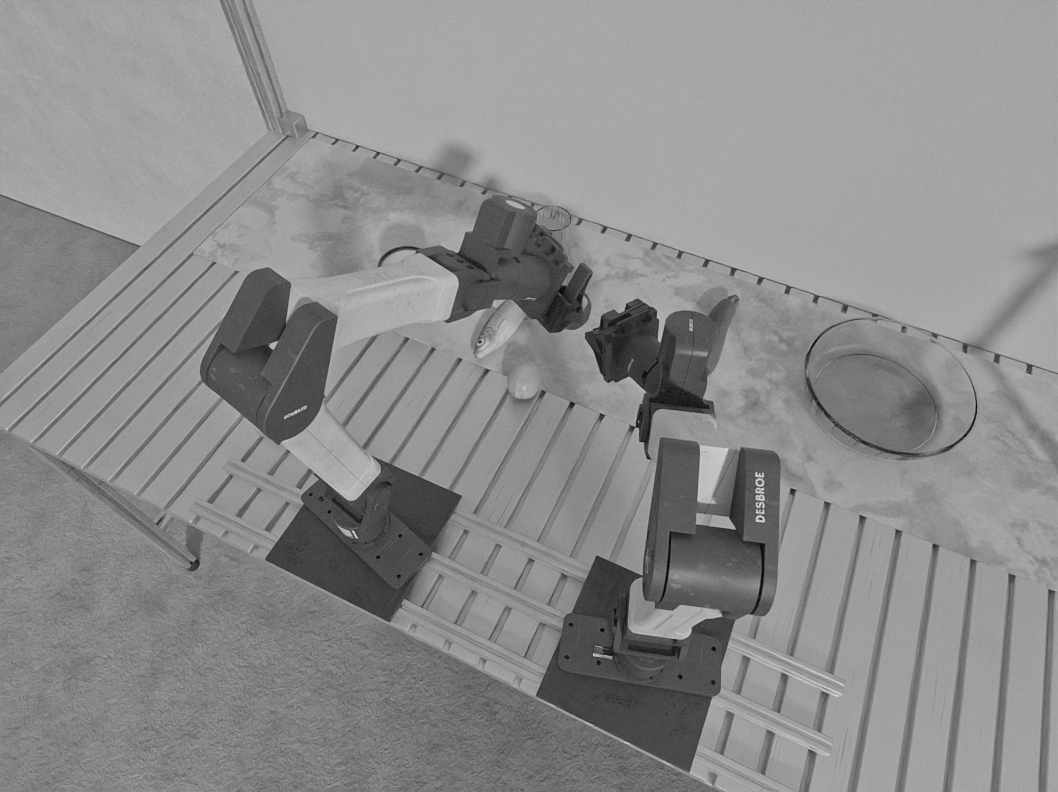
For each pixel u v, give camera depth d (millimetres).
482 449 1027
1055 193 902
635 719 802
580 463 1030
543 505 979
